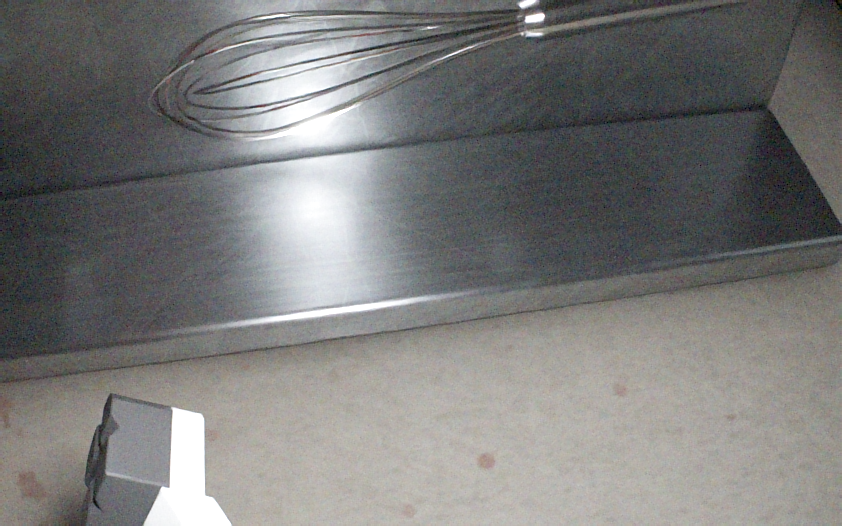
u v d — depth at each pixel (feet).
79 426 1.233
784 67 1.784
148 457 0.405
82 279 1.295
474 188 1.421
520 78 1.430
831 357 1.322
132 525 0.413
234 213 1.382
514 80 1.431
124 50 1.249
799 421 1.250
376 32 1.289
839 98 1.726
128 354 1.250
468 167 1.451
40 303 1.265
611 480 1.194
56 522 1.136
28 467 1.187
